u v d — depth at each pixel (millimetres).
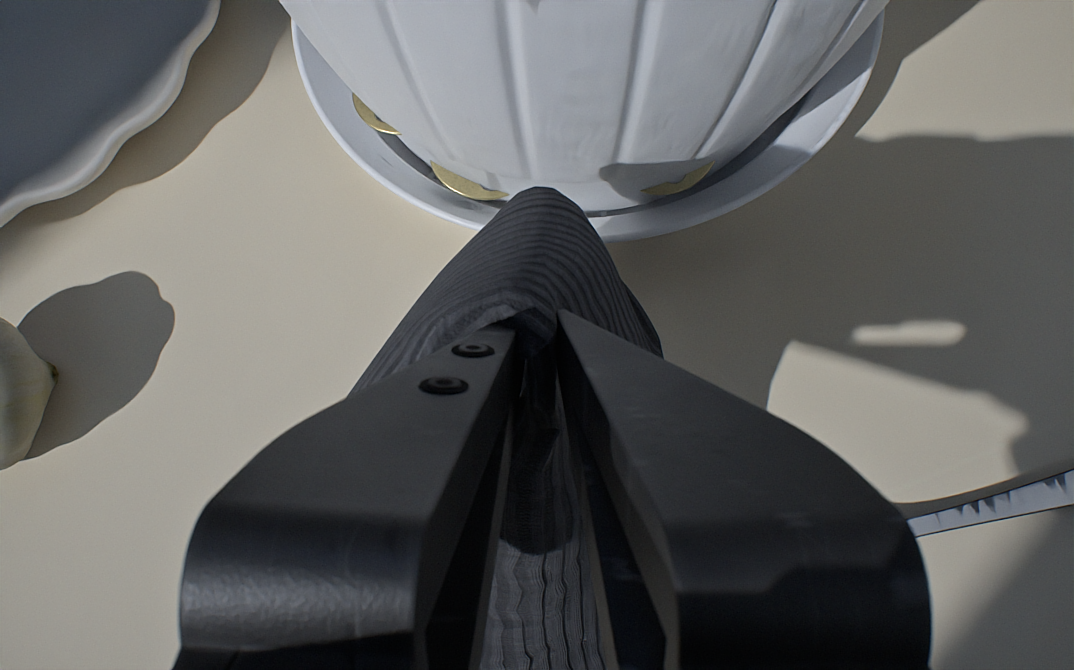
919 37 300
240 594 71
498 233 176
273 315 284
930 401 252
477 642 107
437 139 234
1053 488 234
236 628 71
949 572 234
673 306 271
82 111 306
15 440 248
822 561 68
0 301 296
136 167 311
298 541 72
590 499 116
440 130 226
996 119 285
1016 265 265
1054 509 237
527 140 214
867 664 68
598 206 274
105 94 307
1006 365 254
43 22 325
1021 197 274
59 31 322
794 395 257
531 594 171
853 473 78
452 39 174
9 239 305
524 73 180
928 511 241
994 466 243
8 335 255
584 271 161
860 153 285
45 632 251
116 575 256
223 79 323
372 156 278
